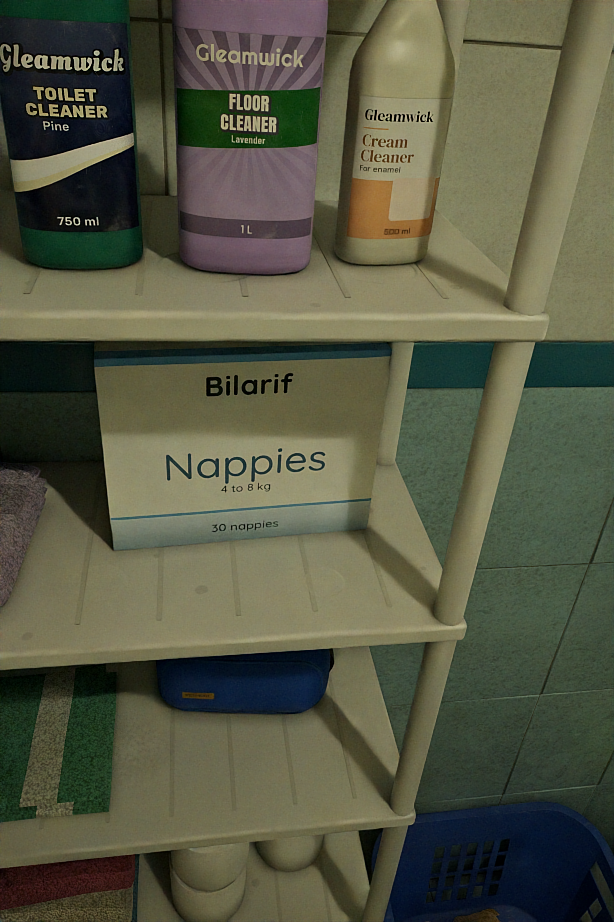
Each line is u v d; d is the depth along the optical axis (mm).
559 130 448
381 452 894
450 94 526
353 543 775
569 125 445
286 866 1114
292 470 730
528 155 746
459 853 1457
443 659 711
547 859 1480
